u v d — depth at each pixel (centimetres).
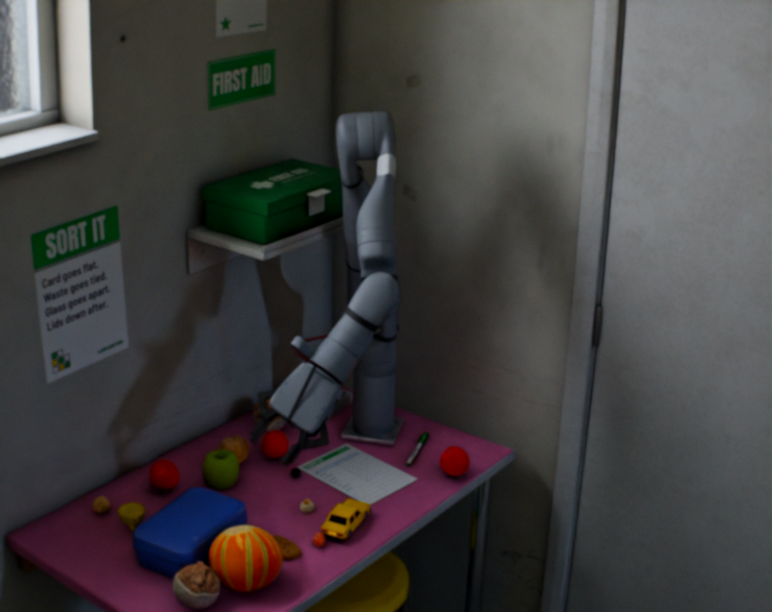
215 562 194.5
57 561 203.3
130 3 204.6
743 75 199.7
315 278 271.0
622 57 214.4
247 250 222.5
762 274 208.7
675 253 218.9
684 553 236.8
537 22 222.4
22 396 206.9
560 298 238.1
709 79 204.1
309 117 254.6
